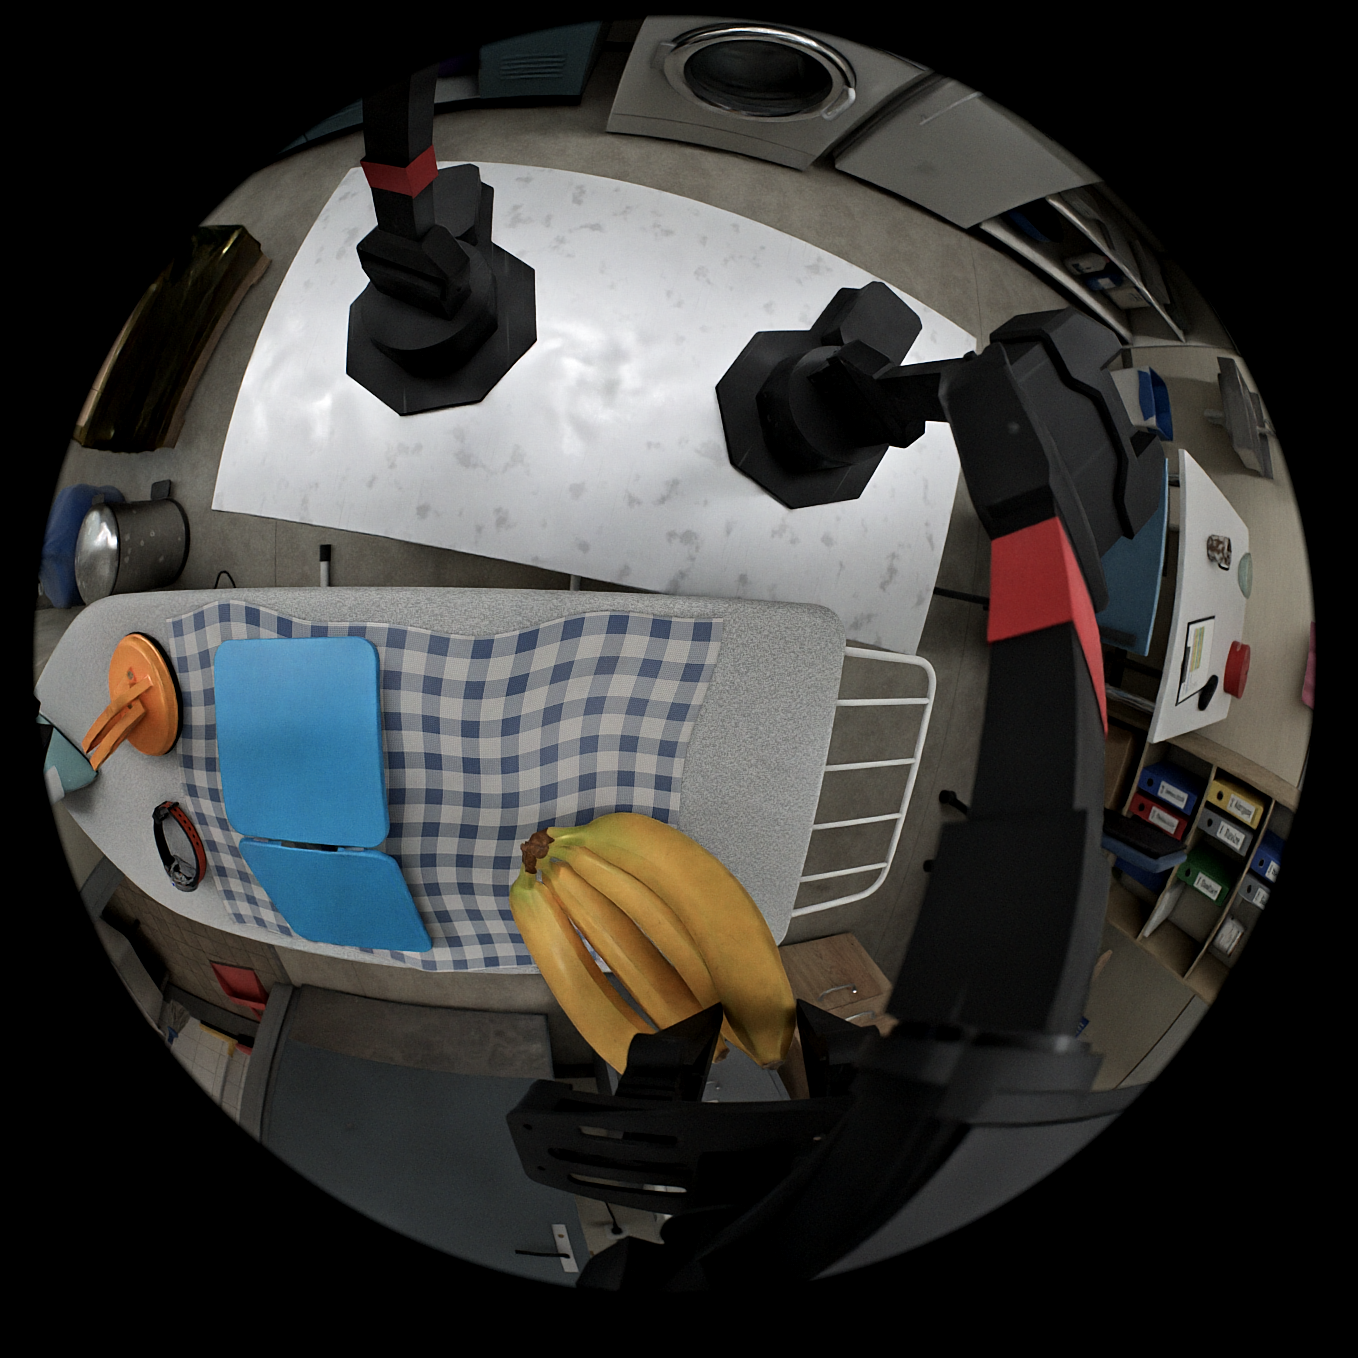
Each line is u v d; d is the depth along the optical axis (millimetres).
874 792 1607
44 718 226
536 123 857
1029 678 87
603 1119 108
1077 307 1380
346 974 1344
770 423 500
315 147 641
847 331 471
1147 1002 1156
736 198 1059
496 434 474
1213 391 983
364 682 337
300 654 325
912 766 521
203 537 958
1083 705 79
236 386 882
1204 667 952
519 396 469
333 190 764
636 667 402
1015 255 1242
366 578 1115
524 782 403
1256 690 992
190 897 345
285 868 326
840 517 577
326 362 405
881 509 587
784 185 1068
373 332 348
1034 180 691
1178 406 1243
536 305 447
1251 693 1022
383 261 286
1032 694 84
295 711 322
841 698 1486
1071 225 1164
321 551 1047
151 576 799
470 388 448
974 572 1504
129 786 303
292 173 663
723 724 431
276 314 366
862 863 1679
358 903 361
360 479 450
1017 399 117
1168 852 879
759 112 747
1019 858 62
